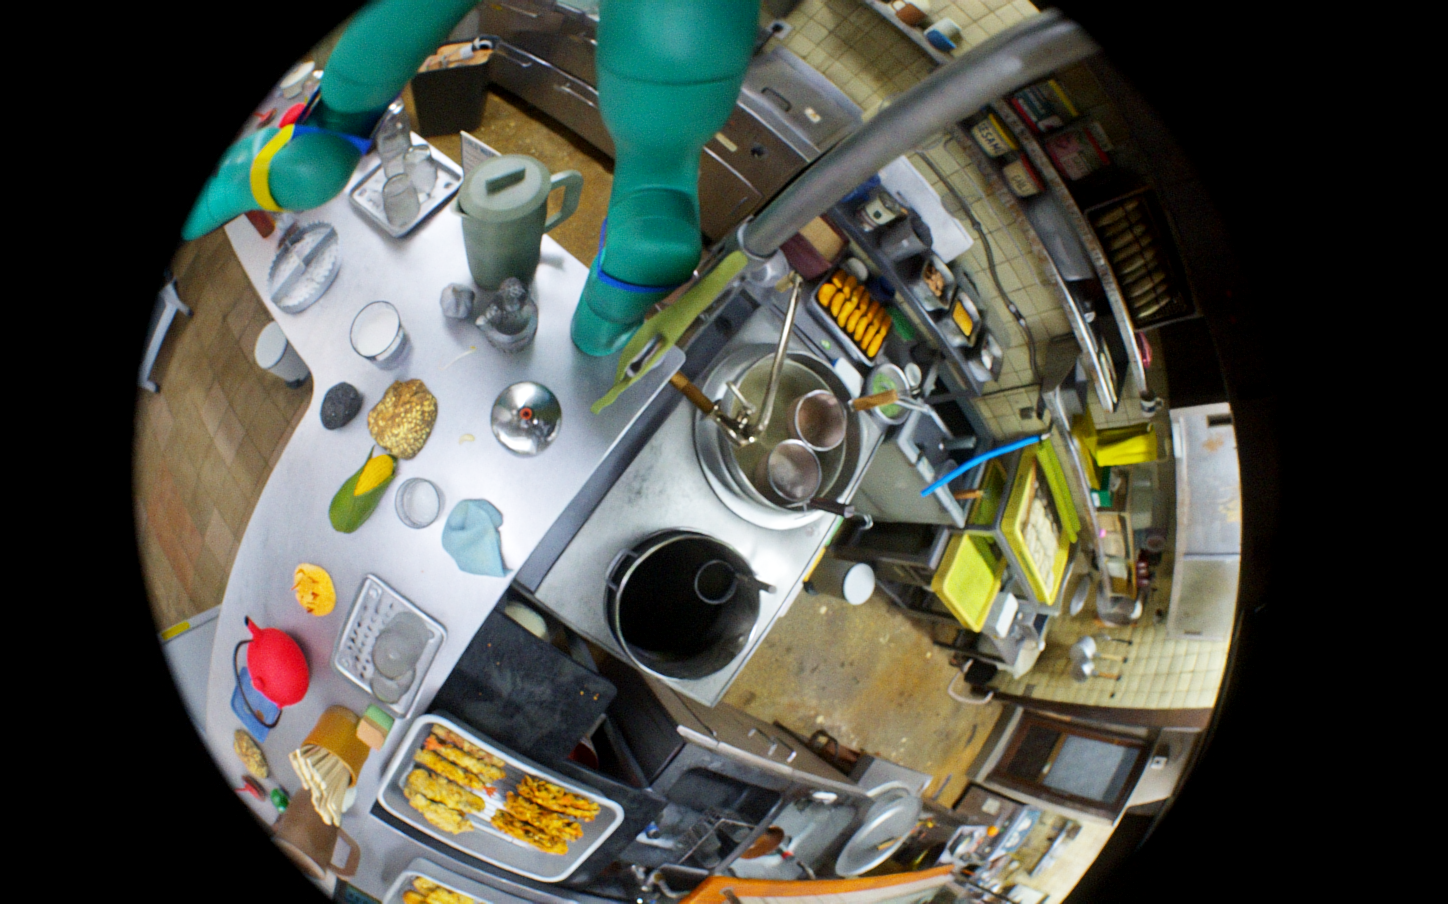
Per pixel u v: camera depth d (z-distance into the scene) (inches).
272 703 13.43
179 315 23.72
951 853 51.77
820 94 45.22
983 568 59.27
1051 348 39.04
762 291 45.76
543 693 24.16
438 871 15.66
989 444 58.66
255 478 37.89
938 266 39.31
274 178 3.89
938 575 55.63
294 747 13.52
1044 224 23.12
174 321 22.85
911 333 52.41
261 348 31.44
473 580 21.73
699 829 33.87
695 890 18.84
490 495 22.49
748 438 31.71
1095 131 13.83
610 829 21.80
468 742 20.22
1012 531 48.03
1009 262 36.29
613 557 36.08
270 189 4.13
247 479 36.97
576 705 24.96
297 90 10.59
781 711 72.82
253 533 14.94
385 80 3.68
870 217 35.48
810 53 41.44
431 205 20.45
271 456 39.74
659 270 14.60
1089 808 54.56
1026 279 36.21
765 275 45.89
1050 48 2.50
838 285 46.87
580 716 24.98
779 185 49.99
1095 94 11.94
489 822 20.08
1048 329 38.84
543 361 24.03
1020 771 93.71
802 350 44.98
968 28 22.92
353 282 18.61
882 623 83.59
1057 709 63.10
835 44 37.75
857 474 47.16
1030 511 48.56
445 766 18.65
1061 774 78.04
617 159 11.67
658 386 26.85
